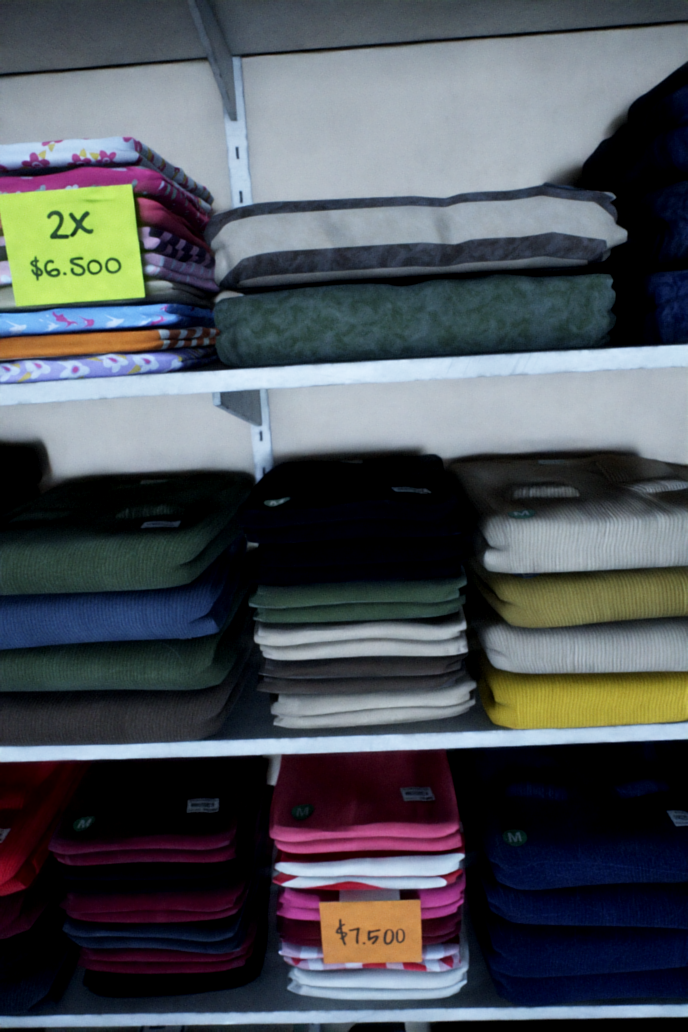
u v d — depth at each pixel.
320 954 0.772
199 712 0.667
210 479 0.904
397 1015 0.778
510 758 0.863
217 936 0.760
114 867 0.754
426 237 0.551
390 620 0.663
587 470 0.804
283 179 0.852
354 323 0.583
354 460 0.947
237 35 0.753
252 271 0.582
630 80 0.812
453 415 0.927
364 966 0.779
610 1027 1.040
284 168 0.849
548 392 0.915
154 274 0.587
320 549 0.643
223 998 0.802
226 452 0.949
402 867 0.734
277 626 0.679
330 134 0.837
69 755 0.695
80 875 0.754
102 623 0.640
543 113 0.824
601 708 0.653
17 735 0.676
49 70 0.826
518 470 0.803
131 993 0.802
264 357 0.594
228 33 0.747
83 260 0.553
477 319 0.586
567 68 0.810
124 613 0.637
